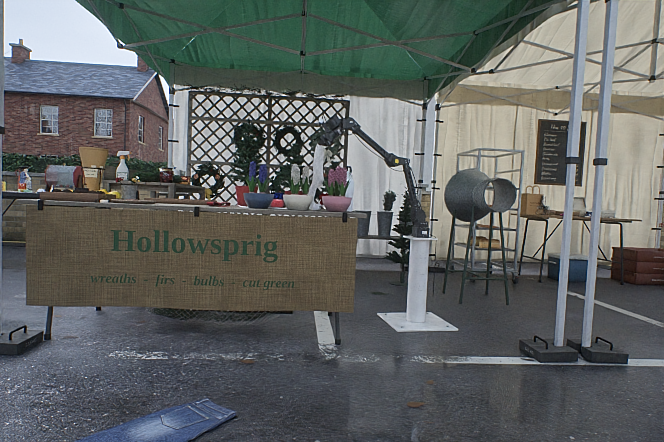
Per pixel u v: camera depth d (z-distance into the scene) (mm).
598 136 2387
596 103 5444
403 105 5264
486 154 5381
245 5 4280
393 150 5284
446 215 5397
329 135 2653
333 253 2378
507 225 5463
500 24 3292
